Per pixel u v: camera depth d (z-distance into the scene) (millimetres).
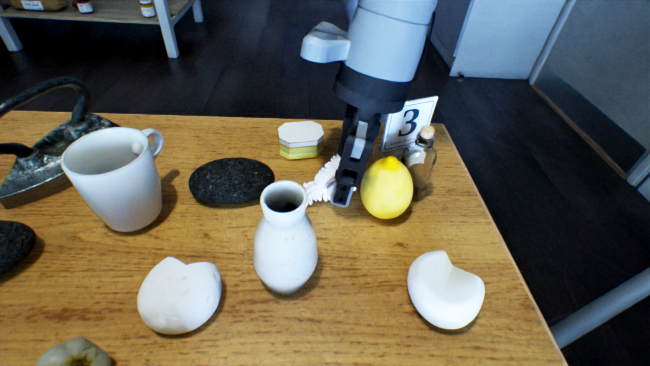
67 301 298
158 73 2072
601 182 1598
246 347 281
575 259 1254
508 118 1972
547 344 301
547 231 1346
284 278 284
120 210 318
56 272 317
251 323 296
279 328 294
